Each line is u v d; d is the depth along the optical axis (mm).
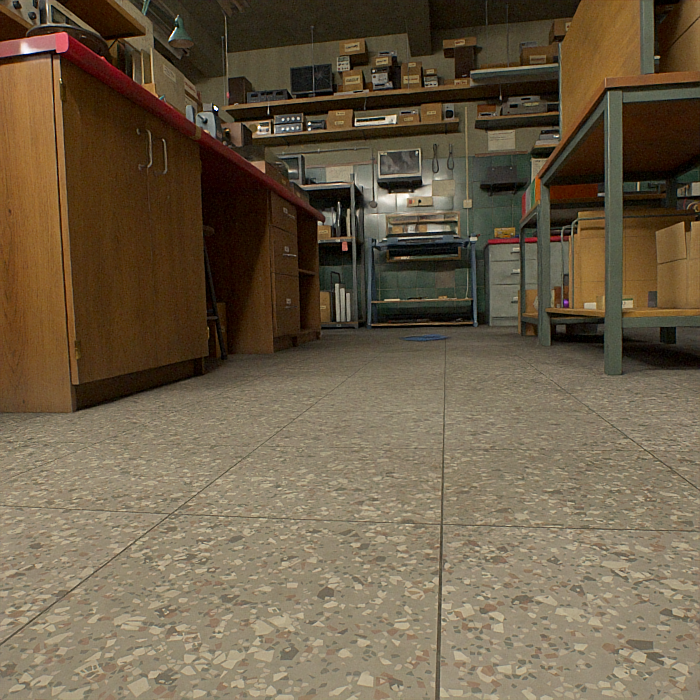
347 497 655
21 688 328
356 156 5880
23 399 1274
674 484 661
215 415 1186
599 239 2313
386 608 411
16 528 581
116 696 321
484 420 1059
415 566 476
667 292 1823
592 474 711
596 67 2034
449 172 5738
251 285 2727
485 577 453
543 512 589
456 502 628
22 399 1274
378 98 5565
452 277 5826
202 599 430
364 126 5556
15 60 1206
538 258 2821
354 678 333
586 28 2156
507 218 5682
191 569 481
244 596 434
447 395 1358
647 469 723
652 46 1523
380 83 5481
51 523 594
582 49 2229
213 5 5035
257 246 2706
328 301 5532
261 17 5283
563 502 616
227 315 2761
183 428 1063
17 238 1242
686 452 795
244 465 801
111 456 868
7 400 1281
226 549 521
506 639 367
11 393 1278
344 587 444
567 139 2058
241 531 562
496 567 470
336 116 5646
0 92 1219
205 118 2132
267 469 778
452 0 5072
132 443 952
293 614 406
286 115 5699
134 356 1479
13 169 1229
